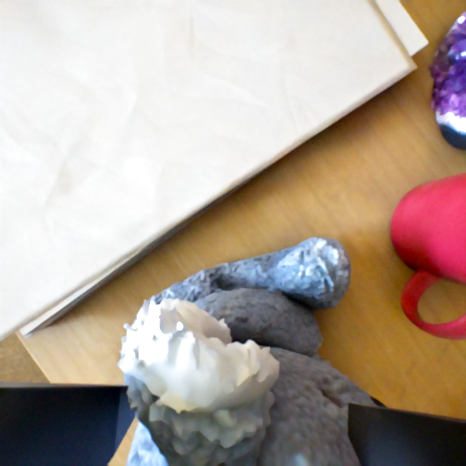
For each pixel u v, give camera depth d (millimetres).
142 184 222
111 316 253
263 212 247
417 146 242
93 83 222
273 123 218
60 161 224
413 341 245
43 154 224
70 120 223
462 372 244
